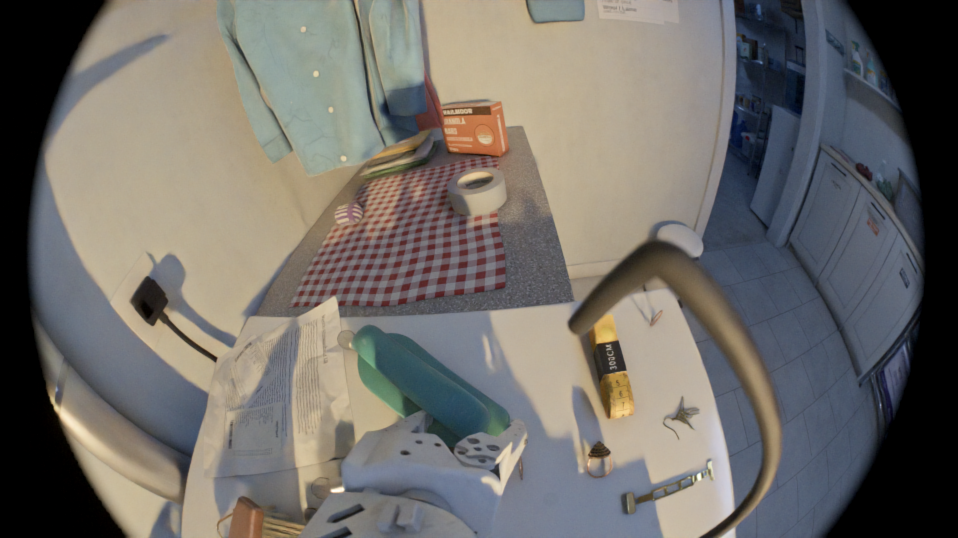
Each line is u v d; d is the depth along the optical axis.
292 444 0.200
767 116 1.497
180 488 0.112
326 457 0.191
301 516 0.140
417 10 0.280
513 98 0.923
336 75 0.329
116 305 0.146
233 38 0.254
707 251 1.420
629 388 0.180
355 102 0.353
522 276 0.404
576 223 1.289
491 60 0.830
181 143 0.283
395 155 0.817
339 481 0.161
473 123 0.717
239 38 0.239
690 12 0.550
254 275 0.487
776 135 1.051
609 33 0.705
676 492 0.116
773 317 0.927
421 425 0.144
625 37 0.702
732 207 1.656
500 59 0.825
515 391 0.223
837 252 0.632
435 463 0.084
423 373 0.164
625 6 0.616
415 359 0.175
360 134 0.385
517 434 0.139
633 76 0.801
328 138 0.407
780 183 1.139
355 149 0.401
